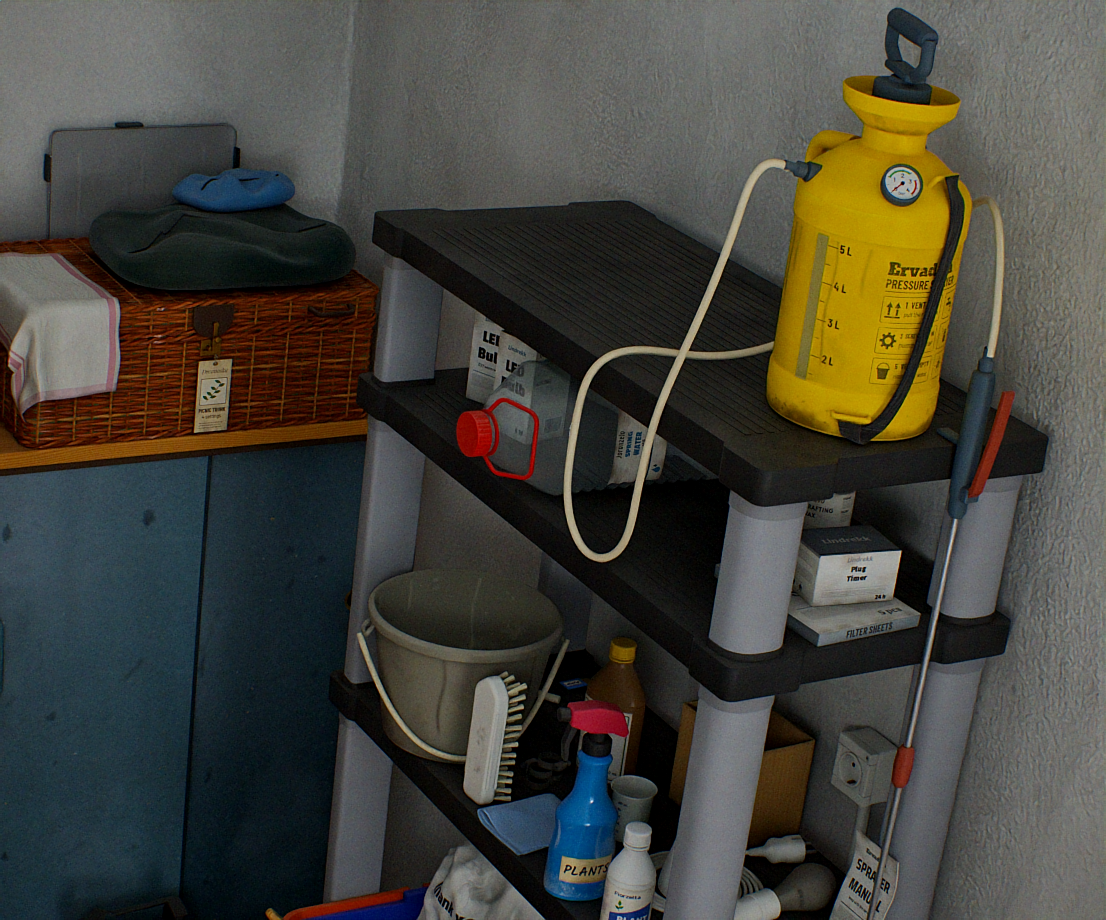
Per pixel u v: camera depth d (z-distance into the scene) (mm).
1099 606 2704
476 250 3082
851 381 2580
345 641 4147
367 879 3540
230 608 4003
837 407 2591
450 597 3370
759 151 3179
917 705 2741
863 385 2580
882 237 2519
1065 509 2737
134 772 4005
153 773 4025
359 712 3376
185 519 3873
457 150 3869
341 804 3467
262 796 4182
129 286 3776
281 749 4164
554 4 3582
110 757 3969
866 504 3053
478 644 3385
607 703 2894
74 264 3842
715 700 2623
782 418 2648
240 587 3997
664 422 2654
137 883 4093
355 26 4128
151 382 3750
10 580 3751
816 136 2675
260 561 3998
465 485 3053
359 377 3266
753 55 3168
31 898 3993
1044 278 2727
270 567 4013
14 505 3706
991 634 2765
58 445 3702
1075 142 2663
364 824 3498
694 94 3288
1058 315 2717
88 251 3914
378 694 3392
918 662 2737
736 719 2625
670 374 2633
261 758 4150
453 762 3227
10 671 3812
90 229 3850
